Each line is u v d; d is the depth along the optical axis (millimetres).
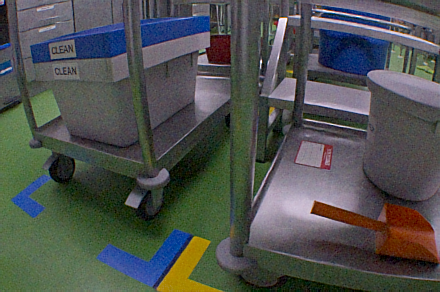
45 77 524
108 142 592
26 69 1412
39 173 772
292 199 438
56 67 491
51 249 512
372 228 333
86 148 550
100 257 512
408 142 364
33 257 482
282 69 873
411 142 360
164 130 657
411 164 377
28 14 1261
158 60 556
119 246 544
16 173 767
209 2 1027
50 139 604
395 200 422
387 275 273
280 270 337
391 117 377
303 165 524
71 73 481
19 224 564
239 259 346
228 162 835
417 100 324
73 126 617
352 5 295
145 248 545
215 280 481
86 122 583
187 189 723
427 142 341
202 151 892
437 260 281
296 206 423
